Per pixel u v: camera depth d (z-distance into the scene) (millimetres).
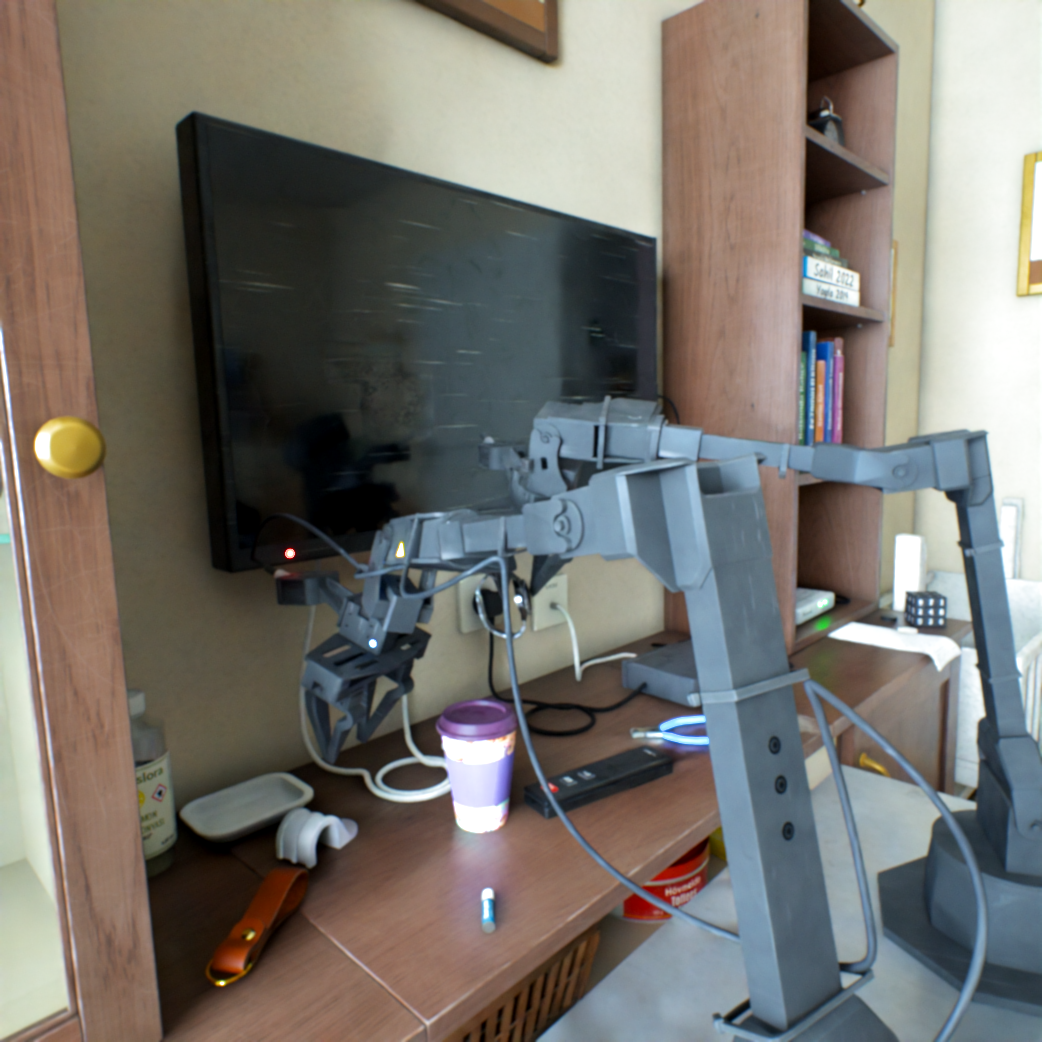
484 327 935
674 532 344
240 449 723
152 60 733
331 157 769
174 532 781
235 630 836
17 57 398
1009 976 593
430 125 975
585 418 682
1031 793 590
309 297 762
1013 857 607
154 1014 487
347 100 887
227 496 718
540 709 1059
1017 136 2169
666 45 1307
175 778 801
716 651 335
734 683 330
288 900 641
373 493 836
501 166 1068
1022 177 2172
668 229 1346
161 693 784
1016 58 2150
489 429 954
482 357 936
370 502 834
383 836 743
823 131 1406
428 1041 509
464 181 1022
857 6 1275
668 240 1348
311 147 752
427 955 573
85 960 455
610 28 1215
